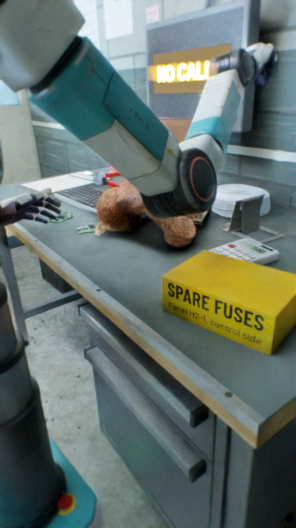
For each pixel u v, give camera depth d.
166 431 0.644
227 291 0.534
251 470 0.507
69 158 2.284
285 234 0.897
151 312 0.610
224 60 0.702
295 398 0.439
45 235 0.959
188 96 1.170
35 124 2.581
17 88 0.410
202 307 0.551
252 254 0.754
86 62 0.393
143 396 0.718
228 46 0.997
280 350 0.511
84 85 0.397
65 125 0.449
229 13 0.967
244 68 0.695
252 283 0.552
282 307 0.490
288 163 1.058
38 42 0.356
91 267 0.775
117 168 0.511
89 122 0.434
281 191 1.103
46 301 1.750
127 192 0.840
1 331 0.640
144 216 1.017
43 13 0.354
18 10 0.340
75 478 0.905
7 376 0.659
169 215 0.578
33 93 0.408
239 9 0.940
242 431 0.429
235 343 0.529
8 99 2.916
